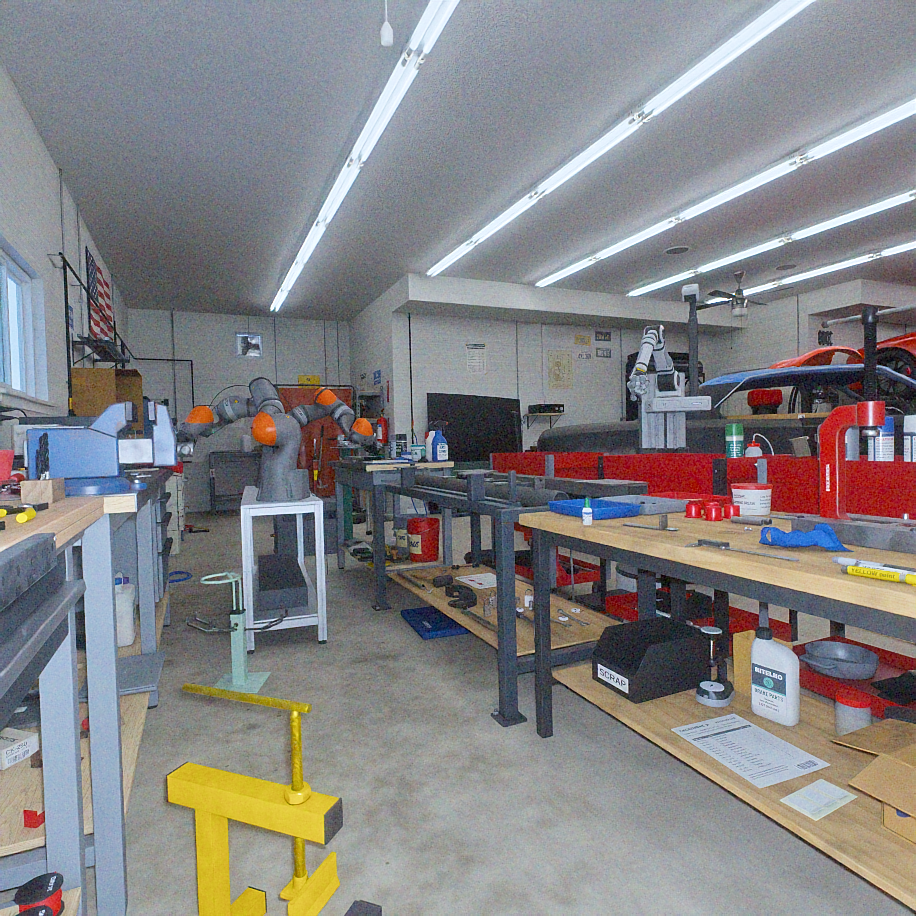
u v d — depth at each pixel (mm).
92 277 5499
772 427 4446
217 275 6978
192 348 8844
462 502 2435
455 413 7939
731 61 3215
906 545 1161
